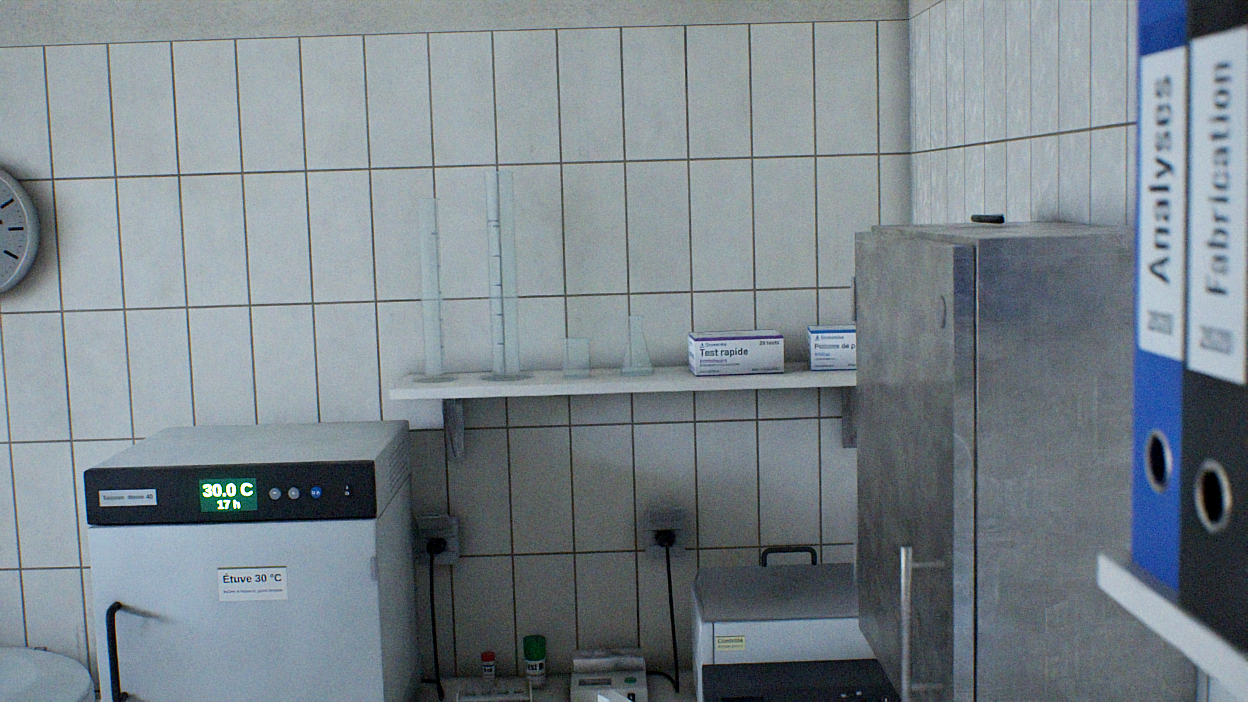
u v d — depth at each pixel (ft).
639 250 8.887
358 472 7.391
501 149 8.804
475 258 8.876
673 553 8.898
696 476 9.052
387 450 7.913
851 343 8.459
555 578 9.112
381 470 7.685
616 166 8.826
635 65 8.759
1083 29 5.591
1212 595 2.153
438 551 8.751
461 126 8.784
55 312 8.872
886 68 8.785
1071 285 4.515
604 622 9.150
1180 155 2.287
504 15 8.713
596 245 8.879
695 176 8.841
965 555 4.615
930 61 8.220
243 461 7.517
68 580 9.065
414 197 8.828
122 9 8.671
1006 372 4.543
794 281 8.924
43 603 9.079
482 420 8.991
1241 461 2.043
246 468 7.381
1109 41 5.308
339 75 8.737
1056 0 5.910
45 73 8.707
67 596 9.076
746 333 8.537
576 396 8.983
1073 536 4.607
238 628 7.474
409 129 8.781
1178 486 2.339
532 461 9.025
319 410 8.967
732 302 8.932
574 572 9.110
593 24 8.727
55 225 8.812
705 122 8.805
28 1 8.657
